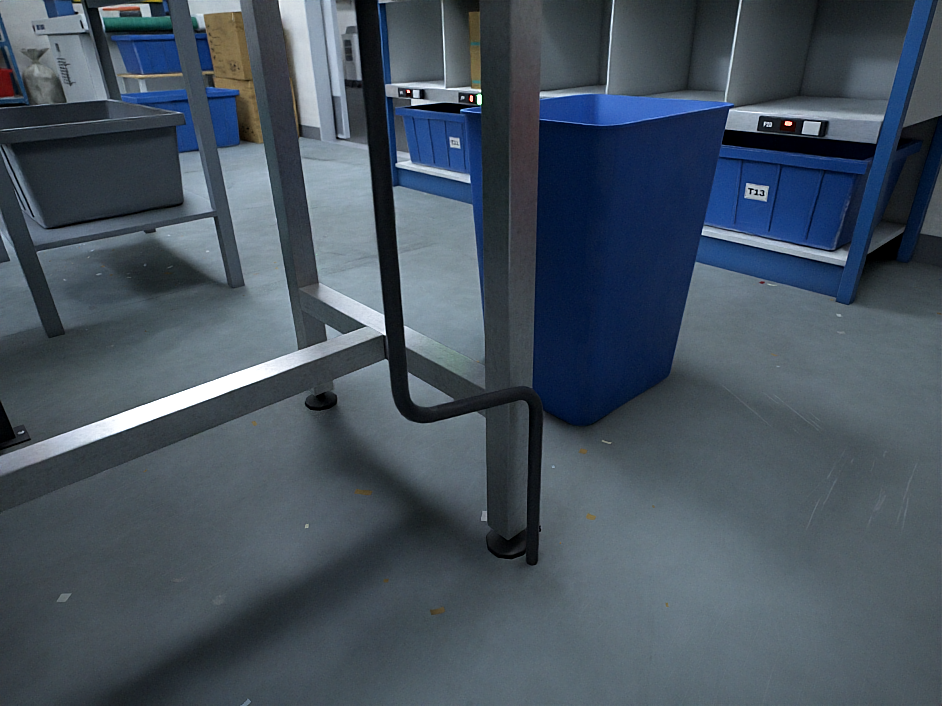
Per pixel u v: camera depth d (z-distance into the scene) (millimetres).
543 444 1034
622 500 908
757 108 1592
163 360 1332
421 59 2672
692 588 764
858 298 1549
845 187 1473
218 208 1603
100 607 757
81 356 1357
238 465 1001
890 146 1344
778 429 1058
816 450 1004
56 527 883
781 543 826
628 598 752
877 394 1150
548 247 963
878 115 1427
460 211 2373
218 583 786
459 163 2488
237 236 2141
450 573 793
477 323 1465
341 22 7815
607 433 1058
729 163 1657
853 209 1522
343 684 661
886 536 833
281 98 912
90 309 1590
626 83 1877
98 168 1492
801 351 1306
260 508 909
